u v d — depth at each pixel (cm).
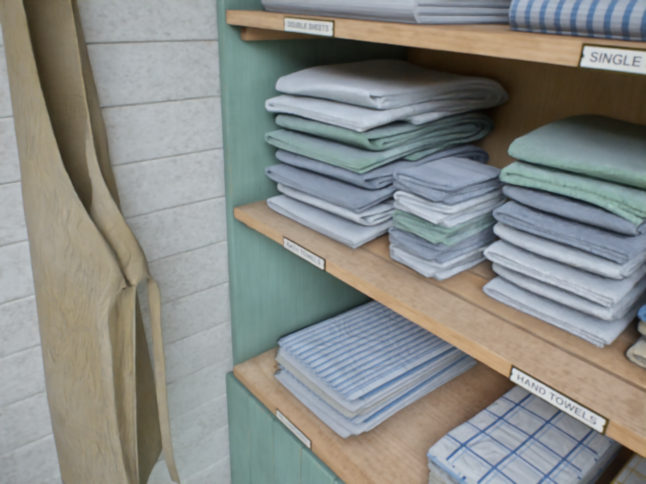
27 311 84.9
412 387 100.7
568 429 84.0
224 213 102.8
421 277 76.7
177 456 116.6
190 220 98.4
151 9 81.4
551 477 75.6
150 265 96.3
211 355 113.0
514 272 69.4
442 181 70.7
